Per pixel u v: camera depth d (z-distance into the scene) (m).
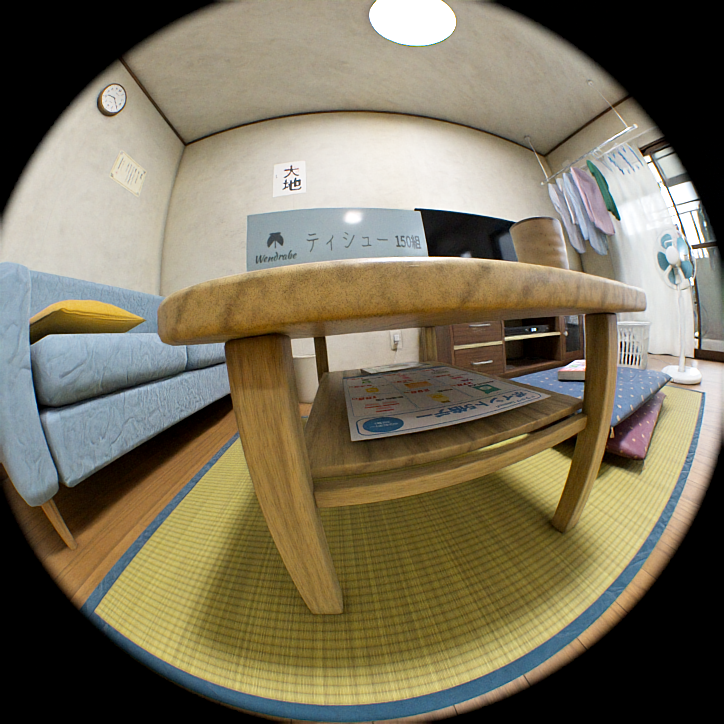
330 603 0.162
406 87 1.062
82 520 0.166
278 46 0.524
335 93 1.141
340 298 0.089
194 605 0.131
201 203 1.353
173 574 0.174
